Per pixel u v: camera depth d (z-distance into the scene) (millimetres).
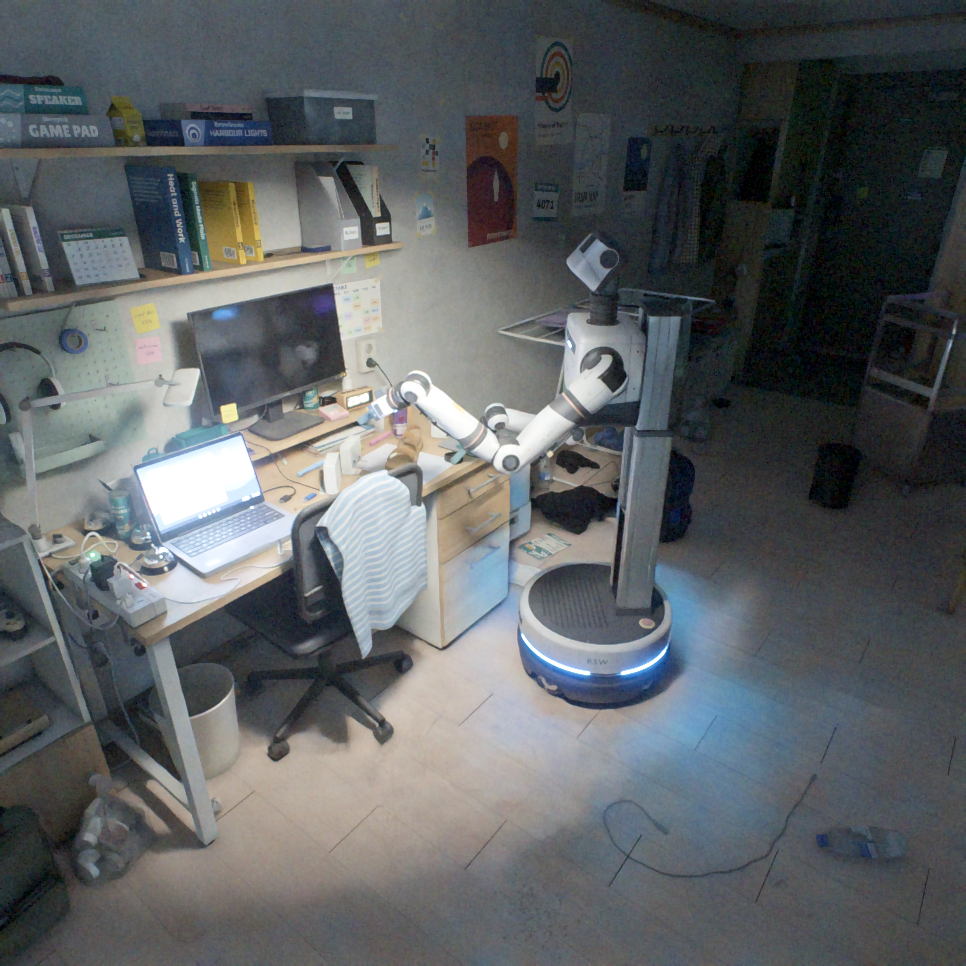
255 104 2043
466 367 3195
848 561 3110
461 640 2617
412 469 1912
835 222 5666
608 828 1908
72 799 1831
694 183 4542
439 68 2569
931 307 3377
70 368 1822
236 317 2035
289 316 2187
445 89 2622
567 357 2045
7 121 1430
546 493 3553
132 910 1704
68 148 1517
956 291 3778
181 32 1827
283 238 2242
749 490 3731
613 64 3468
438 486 2184
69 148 1519
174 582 1682
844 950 1624
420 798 1993
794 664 2503
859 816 1944
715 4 3575
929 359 3875
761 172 4878
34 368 1755
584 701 2279
